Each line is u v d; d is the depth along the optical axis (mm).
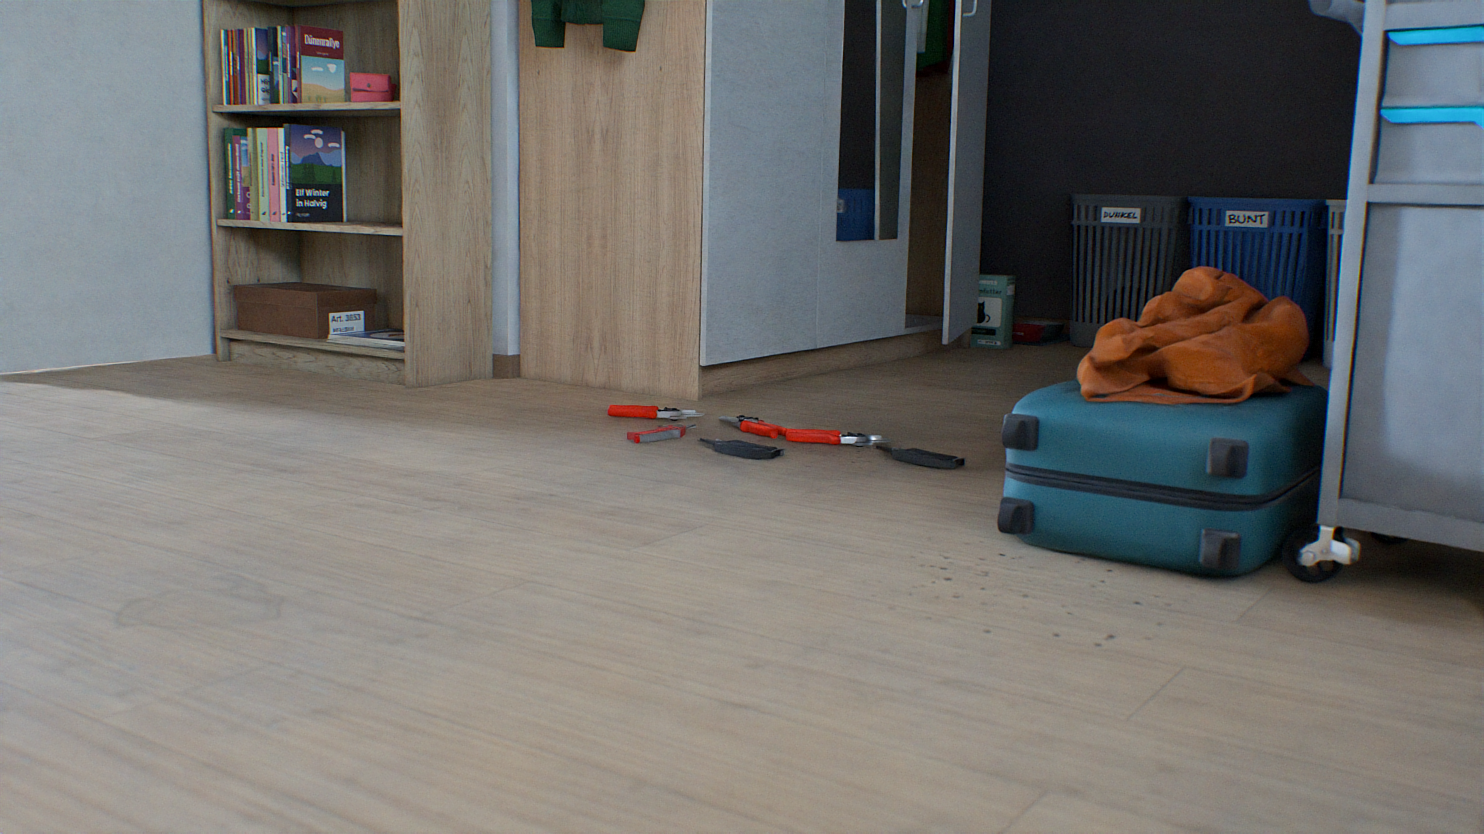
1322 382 3849
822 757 1224
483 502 2166
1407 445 1724
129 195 3575
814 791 1154
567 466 2458
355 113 3527
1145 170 4730
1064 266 4932
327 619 1574
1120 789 1173
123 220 3569
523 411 3037
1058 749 1254
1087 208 4859
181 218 3700
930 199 4471
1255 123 4513
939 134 4425
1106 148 4796
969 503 2241
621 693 1366
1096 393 1906
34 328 3416
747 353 3364
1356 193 1723
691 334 3232
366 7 3627
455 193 3373
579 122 3341
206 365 3650
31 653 1440
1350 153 4365
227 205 3661
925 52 4198
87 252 3502
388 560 1823
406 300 3290
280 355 3622
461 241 3407
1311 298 4279
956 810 1125
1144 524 1842
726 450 2598
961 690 1397
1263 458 1782
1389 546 2026
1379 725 1330
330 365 3517
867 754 1233
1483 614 1700
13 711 1284
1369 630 1625
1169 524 1823
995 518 2142
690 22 3127
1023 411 1935
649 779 1170
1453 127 1652
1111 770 1211
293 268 3878
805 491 2301
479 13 3373
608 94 3281
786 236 3452
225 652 1457
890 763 1215
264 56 3539
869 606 1672
